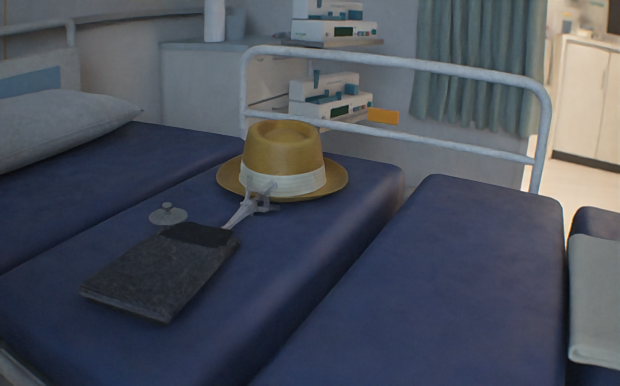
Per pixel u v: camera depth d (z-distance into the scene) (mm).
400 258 719
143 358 483
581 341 485
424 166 2590
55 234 766
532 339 532
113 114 1207
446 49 2149
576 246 720
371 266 695
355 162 1130
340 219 845
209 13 2069
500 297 621
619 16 3371
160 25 2159
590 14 7701
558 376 474
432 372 486
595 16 7665
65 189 912
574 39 3226
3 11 1356
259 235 771
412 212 878
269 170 896
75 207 834
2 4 1341
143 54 2109
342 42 1553
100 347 492
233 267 676
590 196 2927
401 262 708
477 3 1998
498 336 542
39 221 769
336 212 865
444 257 725
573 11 7612
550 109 982
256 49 1254
